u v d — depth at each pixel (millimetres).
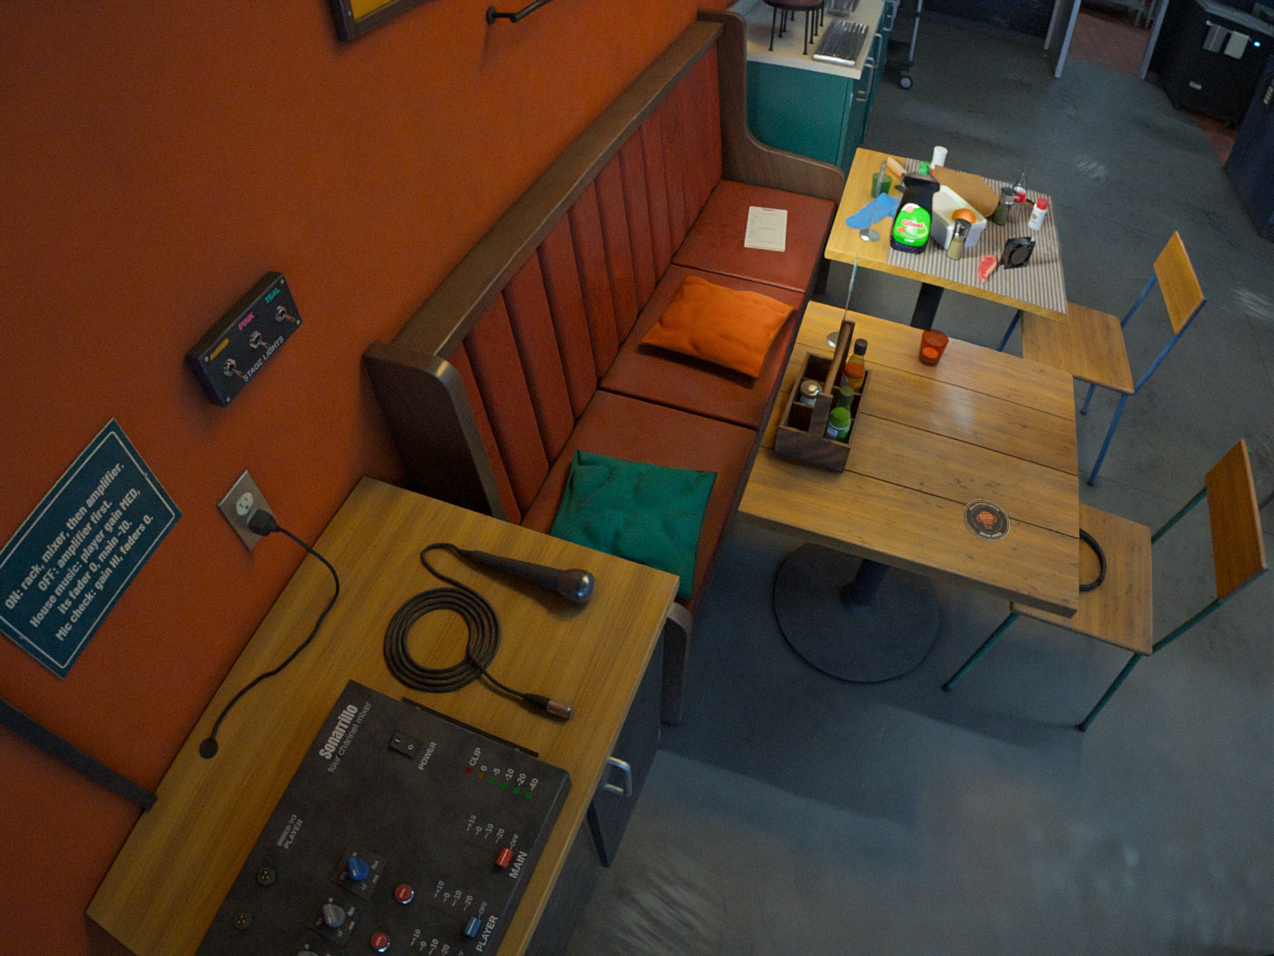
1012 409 1569
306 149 931
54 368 670
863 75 2879
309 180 959
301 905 808
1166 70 4685
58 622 744
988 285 1851
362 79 982
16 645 693
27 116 542
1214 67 4145
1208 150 4139
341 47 915
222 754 993
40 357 649
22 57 510
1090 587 1585
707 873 1699
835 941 1571
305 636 1113
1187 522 2229
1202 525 2216
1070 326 2184
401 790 901
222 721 1026
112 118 634
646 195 2088
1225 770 1692
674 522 1682
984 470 1466
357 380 1219
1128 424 2520
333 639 1108
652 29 1969
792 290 2332
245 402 979
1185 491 2311
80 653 785
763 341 2069
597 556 1182
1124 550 1655
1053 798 1725
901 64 4287
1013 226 2038
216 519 983
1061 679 1932
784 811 1781
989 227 2032
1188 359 2745
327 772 917
